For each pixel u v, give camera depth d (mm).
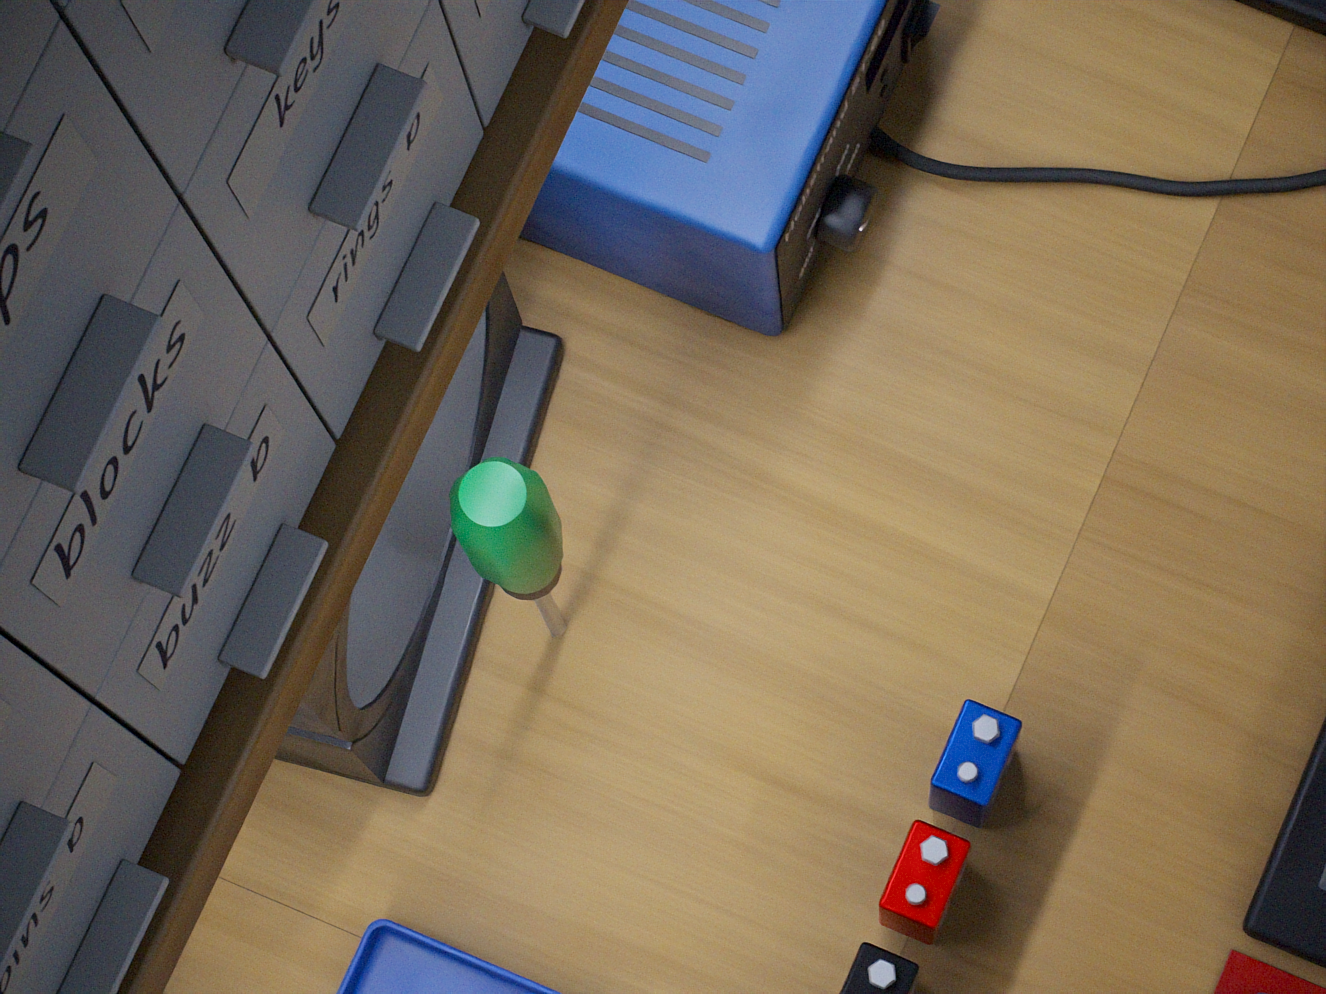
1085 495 965
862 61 906
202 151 482
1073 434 969
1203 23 995
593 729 953
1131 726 951
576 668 957
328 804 950
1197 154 986
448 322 626
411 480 874
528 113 634
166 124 463
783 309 948
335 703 847
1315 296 976
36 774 524
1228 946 937
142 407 501
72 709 529
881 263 981
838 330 977
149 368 497
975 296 979
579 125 898
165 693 575
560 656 958
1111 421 970
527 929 942
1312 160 985
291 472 596
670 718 954
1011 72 993
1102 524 963
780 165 895
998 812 946
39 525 479
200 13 458
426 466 888
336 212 541
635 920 942
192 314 506
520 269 983
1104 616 957
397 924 929
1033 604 959
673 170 895
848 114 919
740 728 953
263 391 559
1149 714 951
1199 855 942
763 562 963
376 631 880
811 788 949
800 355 976
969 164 987
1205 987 934
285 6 474
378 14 537
